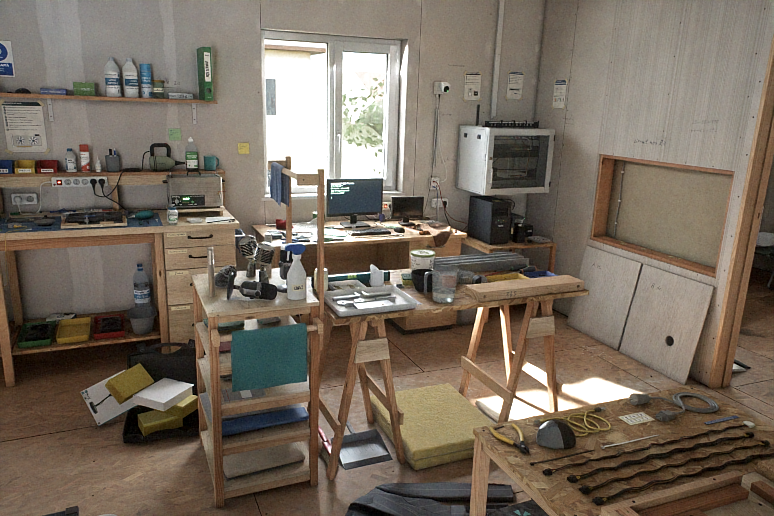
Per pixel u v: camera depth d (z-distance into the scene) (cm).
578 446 168.7
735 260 364.2
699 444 170.9
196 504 261.8
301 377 251.2
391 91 479.4
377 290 287.7
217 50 413.7
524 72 510.0
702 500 139.5
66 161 385.1
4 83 372.7
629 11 422.7
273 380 246.4
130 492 268.6
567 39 480.5
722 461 164.5
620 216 461.1
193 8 402.1
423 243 435.9
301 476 273.0
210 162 417.2
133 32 392.1
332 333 452.3
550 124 505.8
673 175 415.3
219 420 250.4
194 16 403.4
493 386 321.3
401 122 485.0
